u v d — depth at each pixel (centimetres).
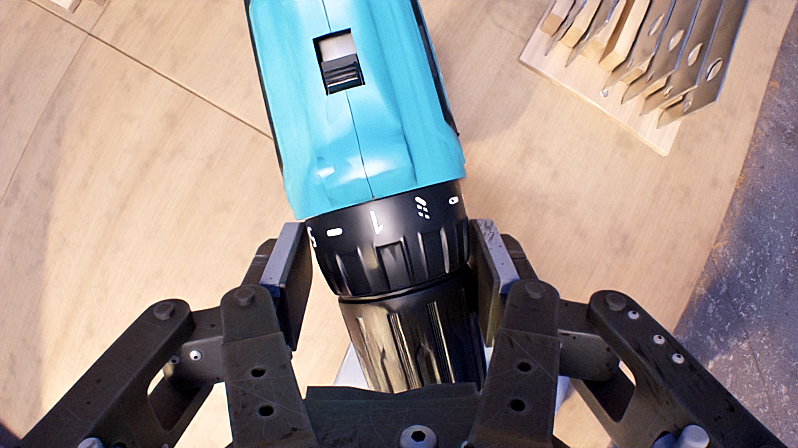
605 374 9.7
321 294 36.6
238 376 7.2
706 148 36.4
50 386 36.7
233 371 7.3
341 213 11.7
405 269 11.8
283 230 13.3
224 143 37.5
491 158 36.8
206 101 37.8
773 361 111.5
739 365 111.8
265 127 37.4
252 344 7.9
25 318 37.1
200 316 10.2
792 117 115.5
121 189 37.5
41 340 37.0
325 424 7.0
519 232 36.5
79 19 38.7
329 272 12.9
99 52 38.4
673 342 8.2
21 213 37.7
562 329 9.6
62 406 6.7
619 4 32.8
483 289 12.1
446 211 12.2
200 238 37.1
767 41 36.8
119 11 38.6
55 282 37.2
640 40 31.2
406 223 11.6
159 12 38.4
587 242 36.3
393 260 11.7
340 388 7.9
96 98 38.1
